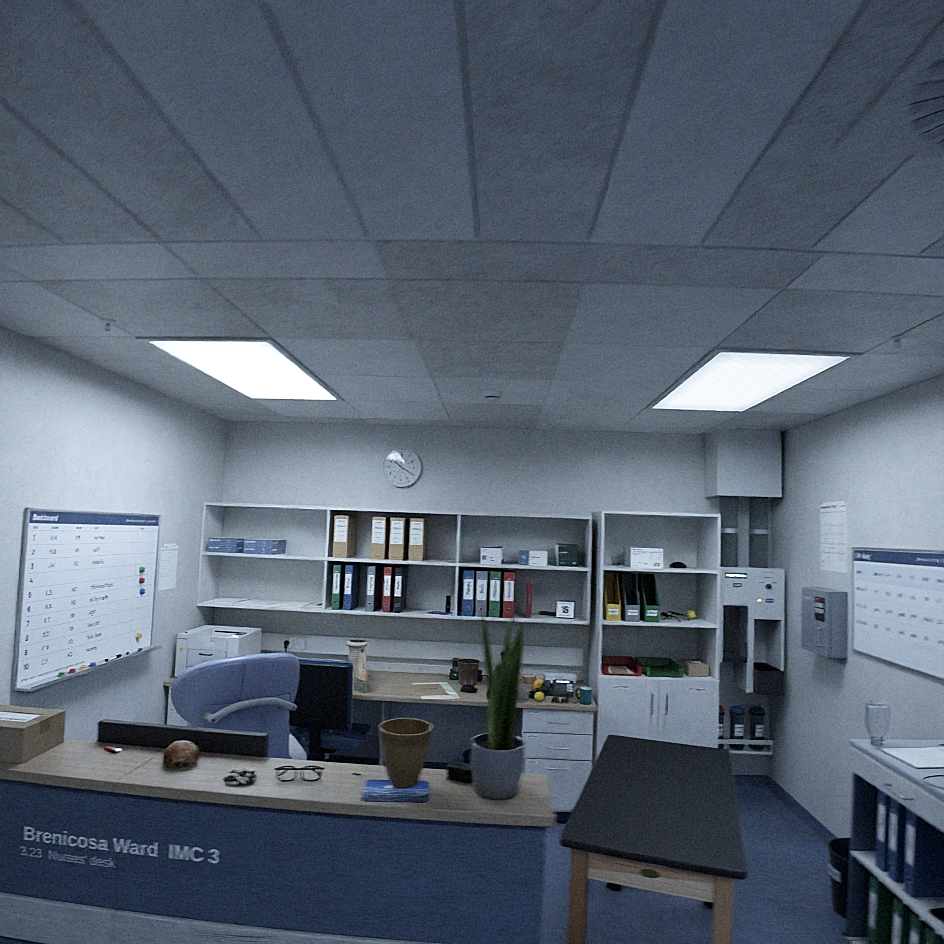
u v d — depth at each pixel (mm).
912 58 911
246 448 4712
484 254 1727
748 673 4086
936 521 2701
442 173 1332
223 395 3785
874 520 3187
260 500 4668
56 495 2872
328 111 1132
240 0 876
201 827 1568
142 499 3609
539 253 1707
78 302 2189
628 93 1054
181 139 1225
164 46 967
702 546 4350
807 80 990
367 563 4583
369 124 1169
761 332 2269
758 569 4148
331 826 1553
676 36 919
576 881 2044
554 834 3578
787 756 4026
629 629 4430
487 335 2450
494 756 1581
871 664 3149
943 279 1714
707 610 4189
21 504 2646
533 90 1059
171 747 1701
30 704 2709
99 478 3198
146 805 1581
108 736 1837
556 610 4292
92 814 1585
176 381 3436
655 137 1173
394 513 4609
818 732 3647
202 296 2113
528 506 4565
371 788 1622
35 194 1435
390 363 2923
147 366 3112
